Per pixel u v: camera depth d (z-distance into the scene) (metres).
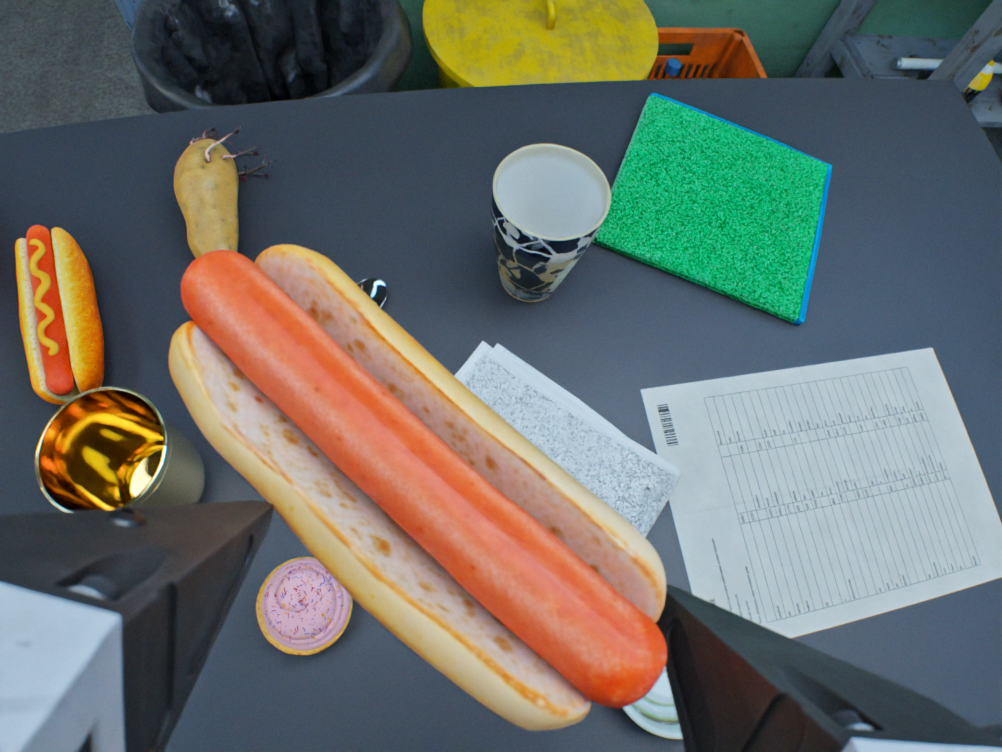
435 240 0.535
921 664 0.438
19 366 0.457
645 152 0.582
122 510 0.090
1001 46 0.990
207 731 0.380
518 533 0.113
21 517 0.080
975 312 0.566
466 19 0.930
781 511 0.473
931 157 0.640
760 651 0.100
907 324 0.552
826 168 0.600
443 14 0.943
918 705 0.086
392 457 0.119
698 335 0.525
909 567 0.465
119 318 0.480
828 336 0.538
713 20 1.355
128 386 0.460
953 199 0.620
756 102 0.640
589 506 0.120
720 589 0.447
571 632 0.105
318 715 0.391
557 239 0.406
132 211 0.518
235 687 0.392
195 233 0.474
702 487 0.475
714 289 0.540
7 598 0.056
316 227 0.529
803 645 0.108
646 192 0.564
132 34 0.836
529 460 0.124
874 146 0.635
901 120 0.657
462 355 0.497
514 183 0.459
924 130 0.655
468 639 0.109
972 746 0.073
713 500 0.472
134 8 1.090
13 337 0.465
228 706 0.387
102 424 0.386
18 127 1.380
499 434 0.127
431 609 0.113
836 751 0.070
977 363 0.545
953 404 0.525
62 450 0.360
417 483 0.117
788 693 0.083
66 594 0.062
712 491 0.474
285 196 0.538
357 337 0.136
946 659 0.440
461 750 0.391
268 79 1.117
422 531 0.117
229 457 0.125
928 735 0.075
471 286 0.521
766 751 0.083
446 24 0.934
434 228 0.539
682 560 0.452
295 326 0.126
